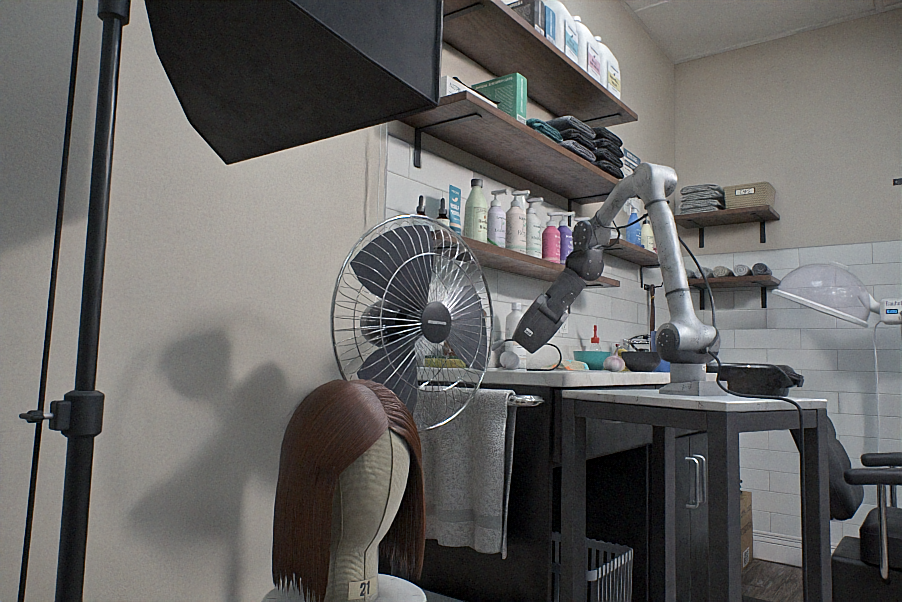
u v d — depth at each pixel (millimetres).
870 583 2090
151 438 1182
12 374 1010
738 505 1018
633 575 1788
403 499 961
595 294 2715
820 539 1152
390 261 1216
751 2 3001
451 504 1374
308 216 1494
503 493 1364
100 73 714
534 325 1524
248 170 1369
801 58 3256
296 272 1461
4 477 996
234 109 947
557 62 2043
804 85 3237
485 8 1742
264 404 1380
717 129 3472
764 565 3069
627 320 2980
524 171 2187
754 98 3374
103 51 716
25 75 1039
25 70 1039
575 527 1266
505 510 1332
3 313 1003
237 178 1346
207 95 942
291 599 886
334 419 843
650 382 1748
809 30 3245
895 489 2422
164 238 1215
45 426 1044
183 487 1228
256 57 846
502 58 2026
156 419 1191
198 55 883
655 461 1450
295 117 928
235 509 1315
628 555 1736
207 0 806
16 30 1031
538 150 1967
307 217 1492
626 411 1179
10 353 1008
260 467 1367
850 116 3104
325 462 825
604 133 2372
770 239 3267
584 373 1434
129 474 1148
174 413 1219
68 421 668
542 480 1357
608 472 1856
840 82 3142
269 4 769
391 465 849
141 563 1159
